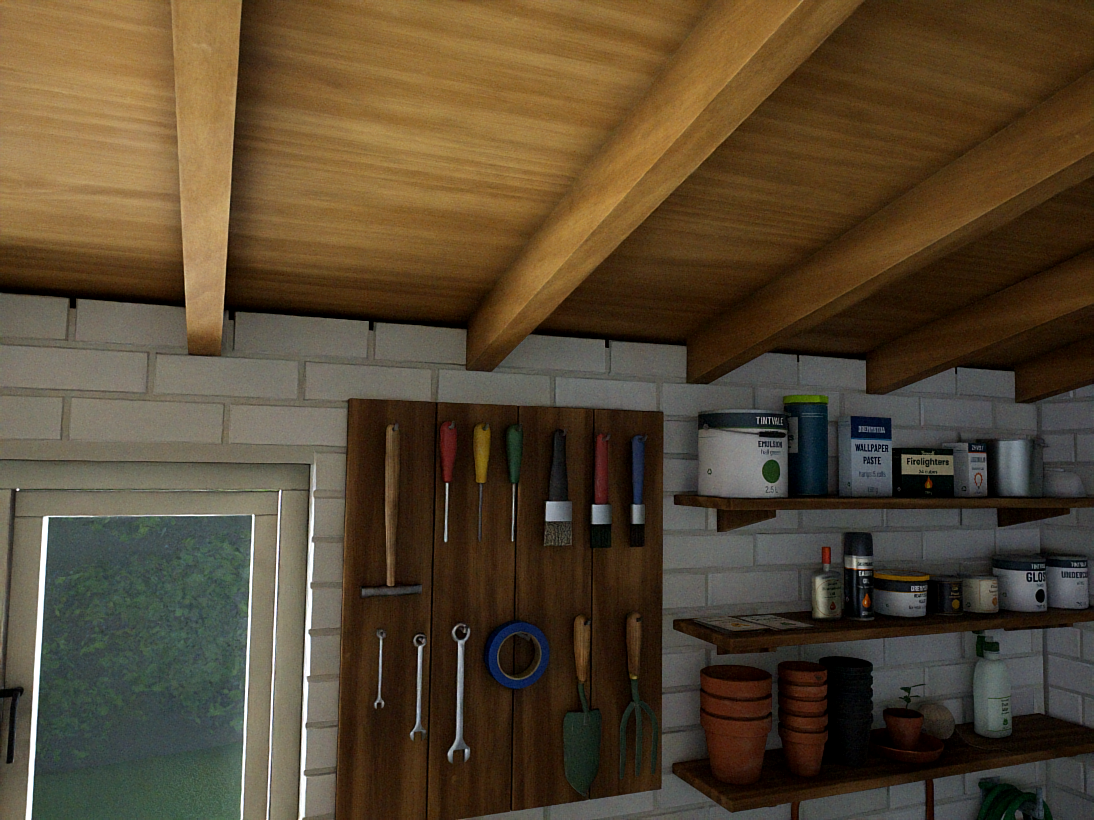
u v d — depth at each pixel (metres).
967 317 1.595
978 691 1.794
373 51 0.807
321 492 1.393
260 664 1.399
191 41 0.655
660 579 1.594
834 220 1.215
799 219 1.205
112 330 1.285
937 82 0.913
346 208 1.091
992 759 1.646
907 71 0.891
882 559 1.825
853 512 1.804
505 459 1.491
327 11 0.753
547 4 0.762
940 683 1.867
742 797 1.435
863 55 0.861
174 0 0.613
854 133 0.999
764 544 1.713
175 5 0.618
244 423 1.349
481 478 1.436
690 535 1.650
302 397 1.391
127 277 1.245
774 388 1.750
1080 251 1.380
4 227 1.082
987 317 1.554
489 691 1.455
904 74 0.895
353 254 1.220
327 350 1.406
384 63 0.825
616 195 0.951
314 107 0.884
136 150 0.938
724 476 1.509
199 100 0.724
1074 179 0.961
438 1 0.750
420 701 1.381
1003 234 1.298
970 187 1.051
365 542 1.390
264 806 1.388
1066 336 1.819
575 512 1.536
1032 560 1.767
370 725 1.376
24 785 1.264
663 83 0.859
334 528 1.393
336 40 0.789
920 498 1.619
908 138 1.017
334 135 0.935
